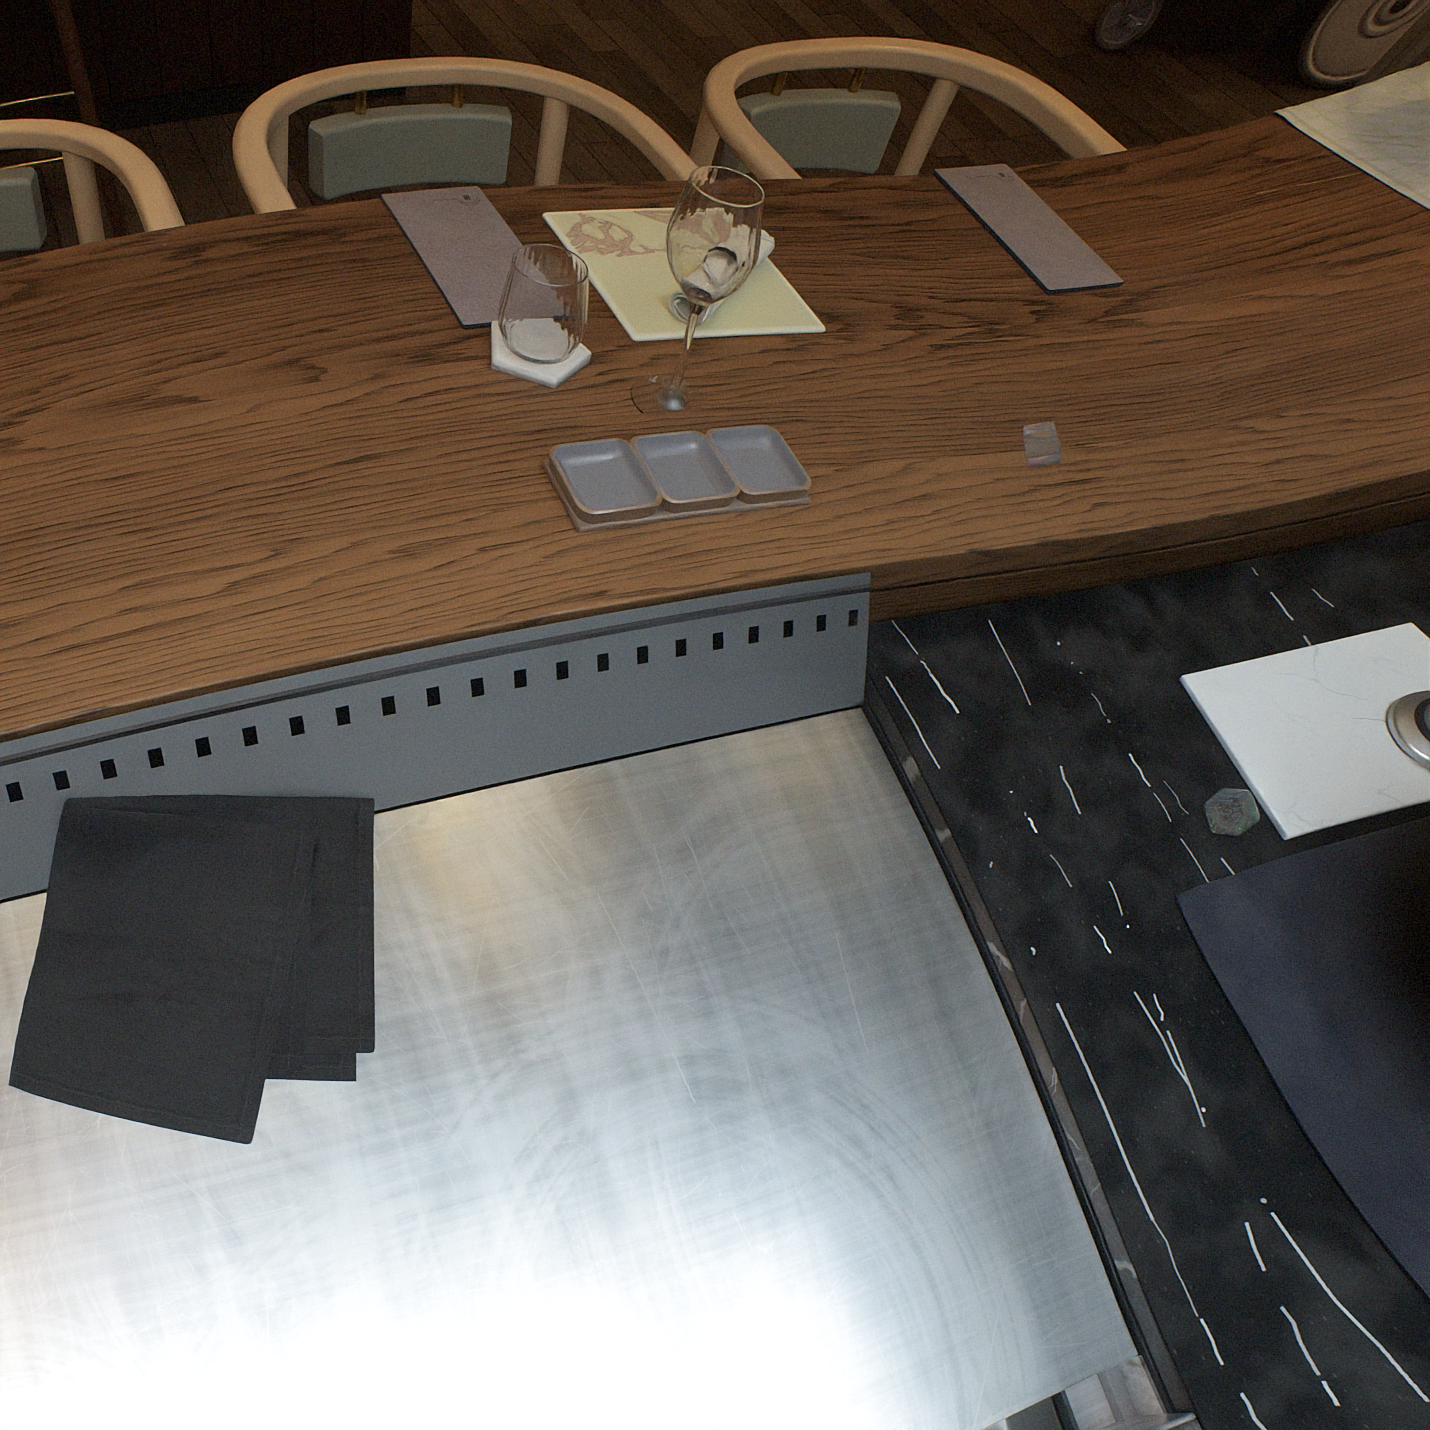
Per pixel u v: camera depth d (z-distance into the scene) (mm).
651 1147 737
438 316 995
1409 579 905
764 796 842
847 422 879
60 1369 691
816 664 847
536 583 801
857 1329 680
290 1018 778
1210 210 1109
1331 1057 708
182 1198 734
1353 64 2485
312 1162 741
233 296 1013
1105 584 915
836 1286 693
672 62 2644
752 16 2783
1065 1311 672
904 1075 749
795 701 860
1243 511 848
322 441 924
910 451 866
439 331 985
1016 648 871
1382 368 919
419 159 1499
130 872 817
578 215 1055
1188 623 886
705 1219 716
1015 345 1004
